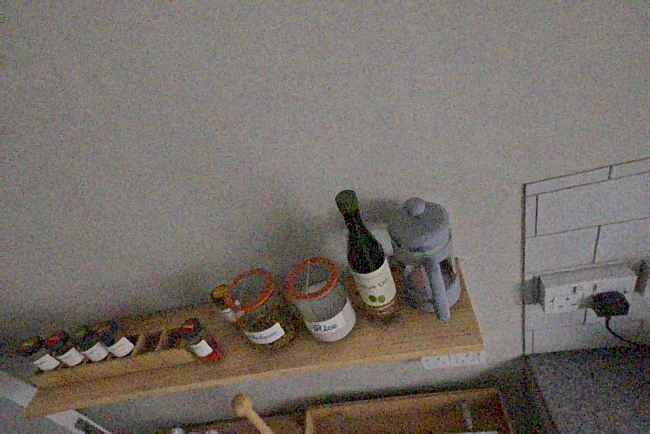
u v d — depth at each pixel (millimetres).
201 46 571
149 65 591
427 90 603
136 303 958
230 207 759
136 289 924
